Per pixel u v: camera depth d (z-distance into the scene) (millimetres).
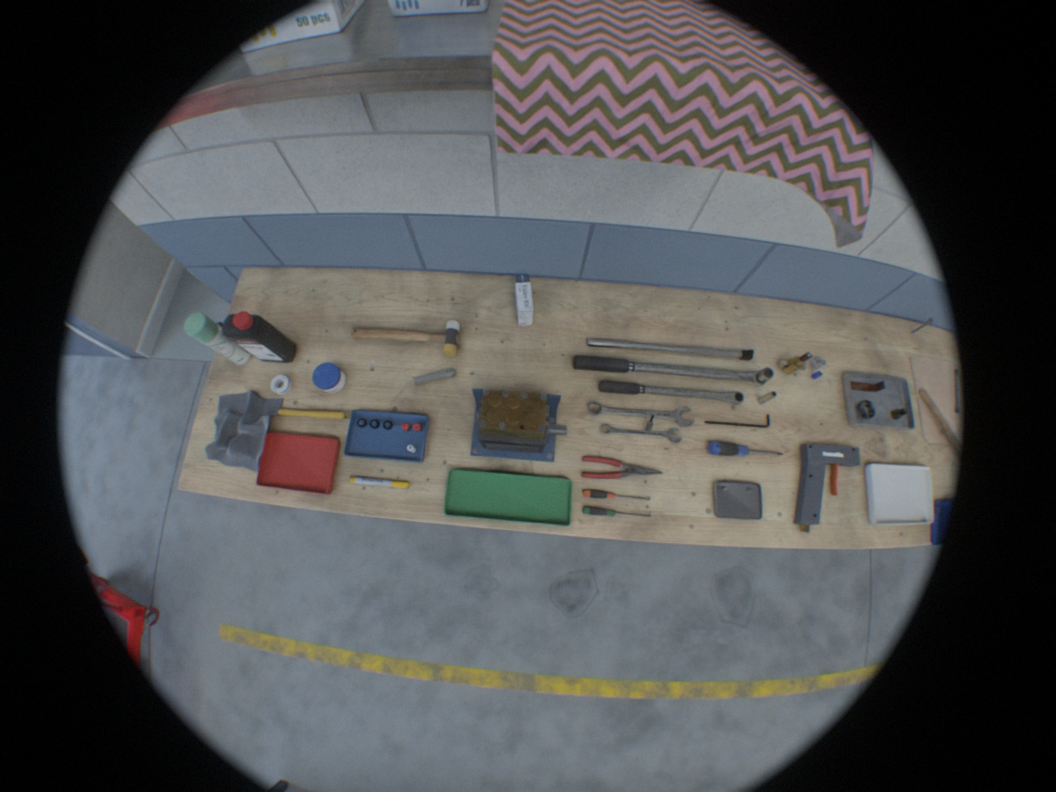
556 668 1617
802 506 896
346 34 332
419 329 1080
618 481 953
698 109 327
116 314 1822
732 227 852
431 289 1115
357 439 993
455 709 1575
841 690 1517
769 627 1630
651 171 739
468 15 333
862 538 892
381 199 874
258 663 1630
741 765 1454
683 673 1592
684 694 1566
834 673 1547
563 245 982
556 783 1476
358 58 316
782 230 834
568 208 861
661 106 331
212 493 963
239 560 1763
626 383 992
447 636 1663
